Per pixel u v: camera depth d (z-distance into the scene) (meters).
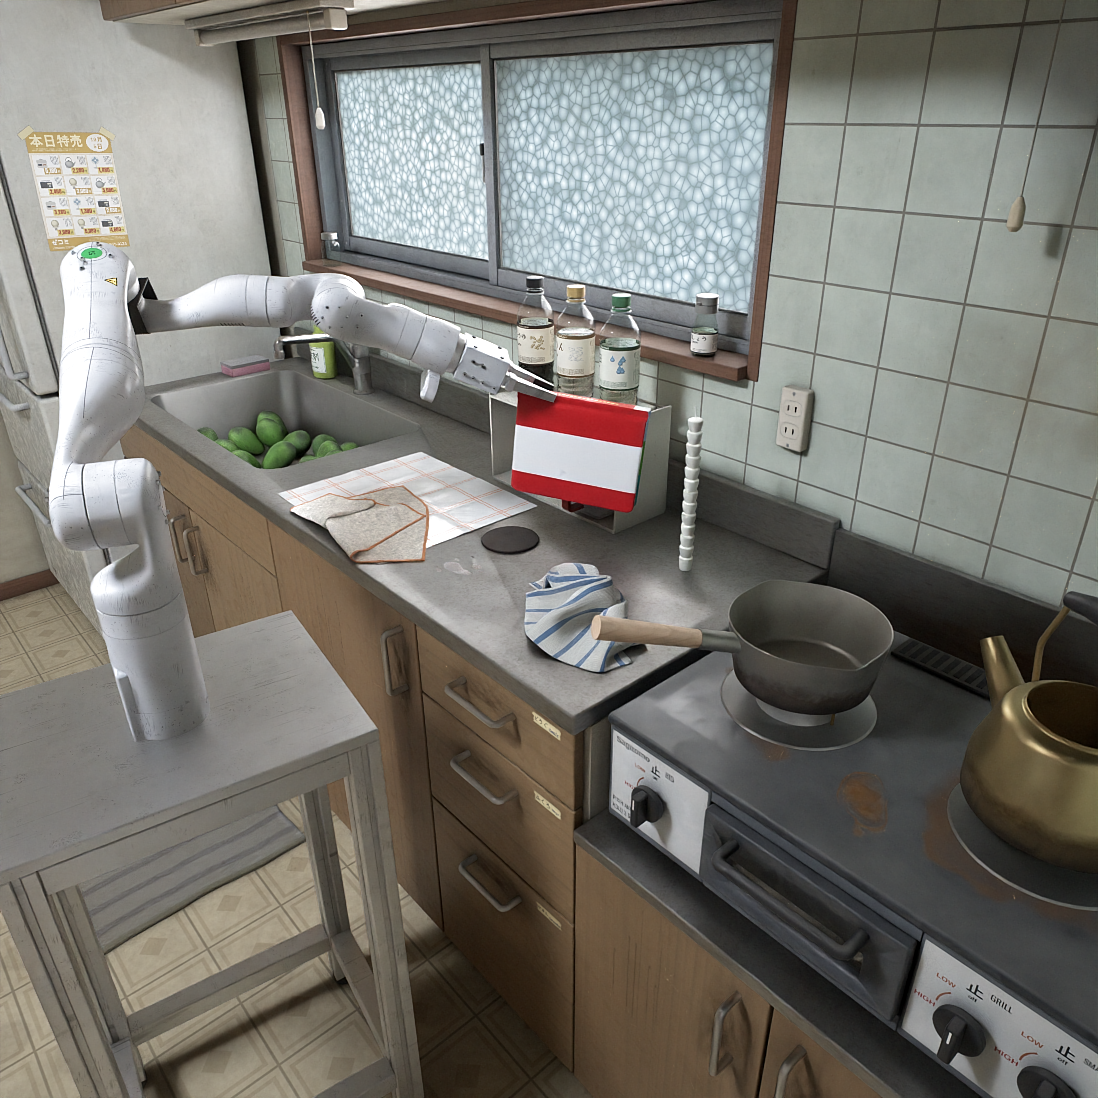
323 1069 1.456
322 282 1.216
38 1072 1.455
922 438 1.171
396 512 1.511
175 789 0.943
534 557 1.383
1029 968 0.721
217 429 2.316
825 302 1.217
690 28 1.312
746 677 0.988
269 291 1.177
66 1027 0.953
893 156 1.085
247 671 1.139
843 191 1.147
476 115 1.801
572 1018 1.298
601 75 1.482
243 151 2.269
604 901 1.118
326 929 1.526
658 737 0.988
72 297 1.087
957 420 1.128
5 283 2.021
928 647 1.135
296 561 1.569
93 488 0.883
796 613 1.087
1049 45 0.926
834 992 0.899
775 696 0.963
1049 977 0.714
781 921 0.894
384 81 2.001
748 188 1.336
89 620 2.599
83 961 1.277
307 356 2.459
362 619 1.425
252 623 1.245
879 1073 0.824
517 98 1.649
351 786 1.055
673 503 1.540
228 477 1.693
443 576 1.330
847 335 1.207
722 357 1.394
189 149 2.182
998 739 0.801
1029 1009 0.712
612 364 1.380
